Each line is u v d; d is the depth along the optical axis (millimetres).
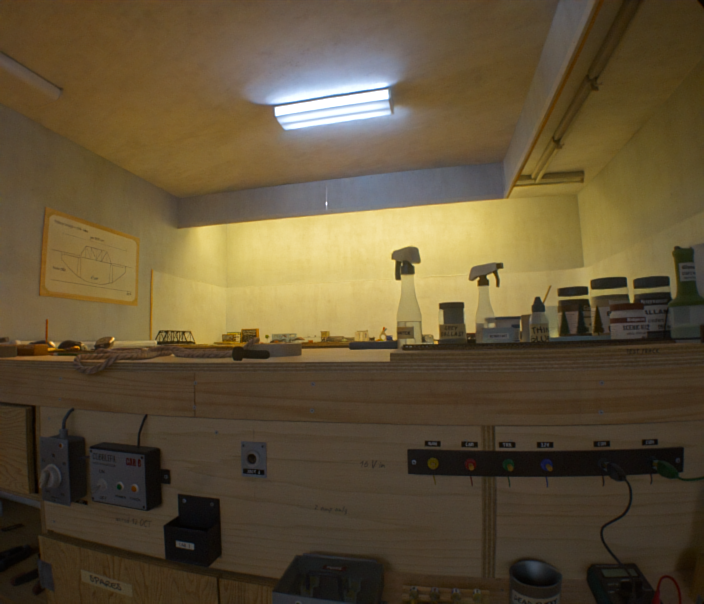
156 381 654
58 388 704
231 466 612
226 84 1847
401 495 552
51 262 2122
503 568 512
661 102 1917
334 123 2245
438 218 3670
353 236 3841
